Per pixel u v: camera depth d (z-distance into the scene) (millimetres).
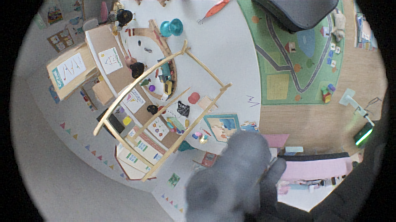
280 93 546
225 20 114
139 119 553
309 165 382
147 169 566
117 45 319
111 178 959
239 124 325
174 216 1041
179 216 1038
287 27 149
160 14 137
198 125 500
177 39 197
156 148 682
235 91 241
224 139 449
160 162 113
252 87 203
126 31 212
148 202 1189
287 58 334
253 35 379
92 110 847
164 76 257
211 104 185
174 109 510
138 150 536
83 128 664
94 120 934
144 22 168
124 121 625
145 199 1240
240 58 168
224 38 149
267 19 229
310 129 452
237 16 95
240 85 220
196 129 552
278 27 224
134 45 276
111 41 266
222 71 218
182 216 1035
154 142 672
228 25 121
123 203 586
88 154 649
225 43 158
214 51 186
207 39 169
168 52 237
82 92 604
